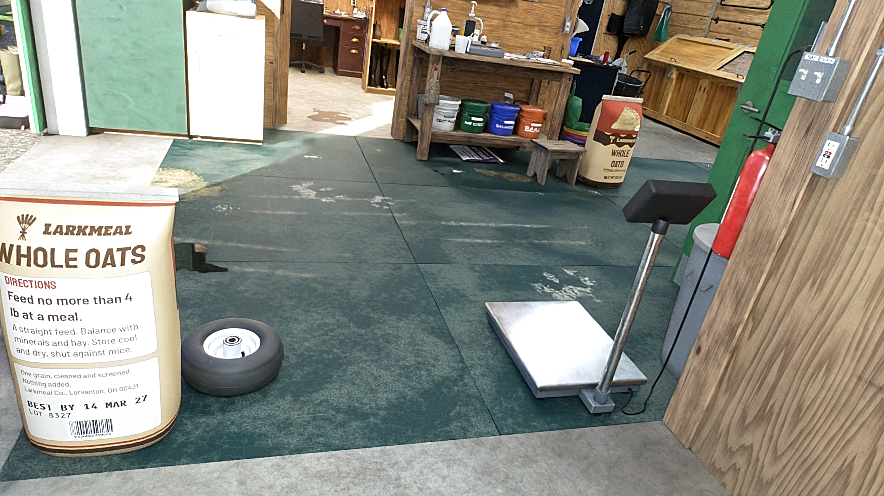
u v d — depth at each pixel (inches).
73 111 145.00
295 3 271.21
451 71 191.20
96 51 141.49
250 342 75.05
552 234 137.51
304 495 58.63
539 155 174.88
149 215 53.11
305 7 273.11
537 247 128.63
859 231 54.07
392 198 142.62
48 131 145.48
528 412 76.16
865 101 53.77
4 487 54.11
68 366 53.10
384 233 122.21
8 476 55.23
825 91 54.73
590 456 70.43
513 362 86.16
